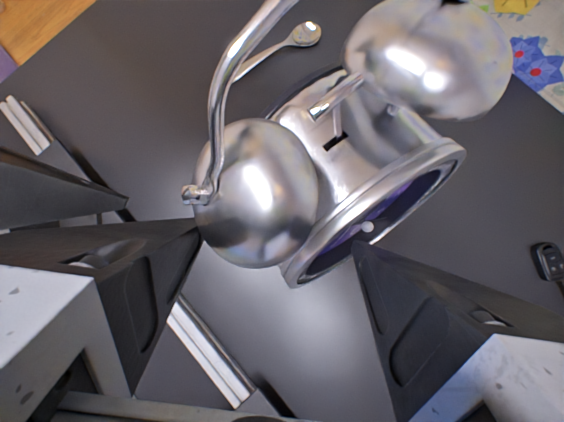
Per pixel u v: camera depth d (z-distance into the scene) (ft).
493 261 1.198
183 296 1.282
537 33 1.119
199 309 1.268
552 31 1.077
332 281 1.239
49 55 1.512
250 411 1.083
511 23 1.164
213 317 1.259
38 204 0.220
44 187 0.219
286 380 1.199
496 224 1.217
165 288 0.209
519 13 1.118
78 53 1.499
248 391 1.121
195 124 1.391
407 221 1.248
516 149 1.253
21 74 1.510
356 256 0.319
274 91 1.381
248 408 1.085
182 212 1.336
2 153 0.229
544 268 1.142
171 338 1.261
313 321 1.223
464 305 0.180
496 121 1.276
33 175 0.212
